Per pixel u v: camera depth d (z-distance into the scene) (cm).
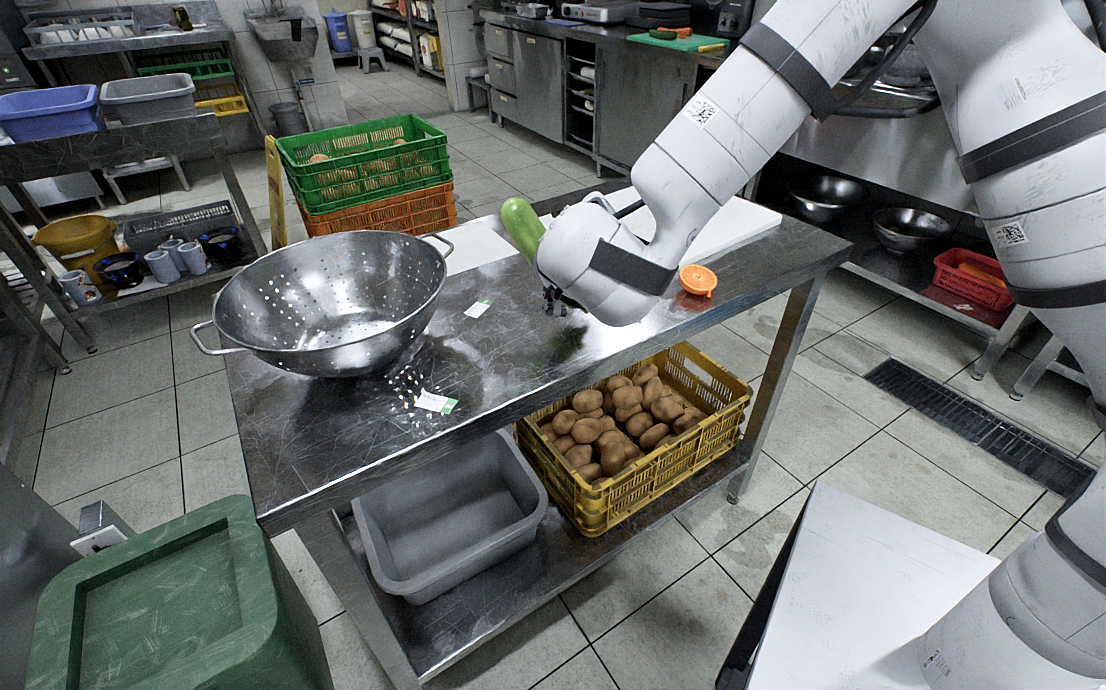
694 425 129.1
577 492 111.5
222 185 350.0
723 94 32.8
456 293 84.5
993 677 43.1
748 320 217.0
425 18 533.6
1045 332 206.2
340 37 638.2
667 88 260.6
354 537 118.9
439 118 465.0
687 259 88.6
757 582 130.5
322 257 76.0
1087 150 27.9
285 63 389.2
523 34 351.8
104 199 335.6
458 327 77.2
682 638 120.6
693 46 240.2
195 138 188.9
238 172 368.9
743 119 32.5
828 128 197.8
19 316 181.9
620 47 277.8
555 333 75.5
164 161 331.5
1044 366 166.2
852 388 183.9
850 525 63.3
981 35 32.2
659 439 133.3
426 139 199.3
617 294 38.0
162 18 339.0
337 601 129.1
